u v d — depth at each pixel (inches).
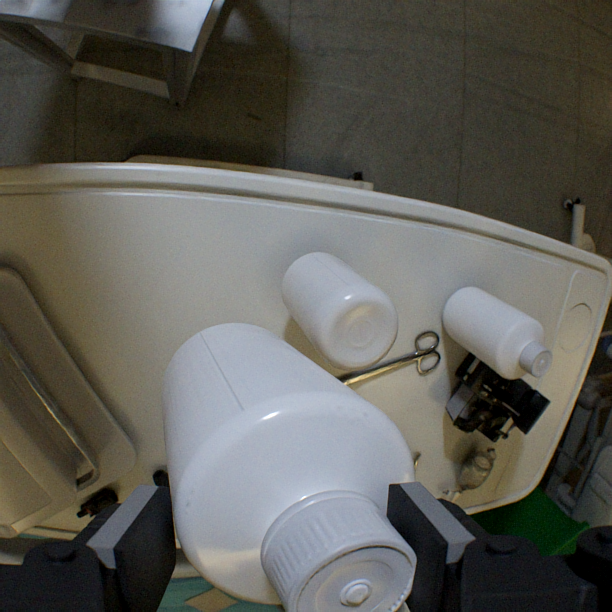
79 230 13.74
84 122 42.88
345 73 48.20
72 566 2.08
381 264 16.97
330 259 13.95
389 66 49.03
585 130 59.02
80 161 44.28
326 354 11.66
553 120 56.98
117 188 13.71
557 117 56.97
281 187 14.96
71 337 14.87
